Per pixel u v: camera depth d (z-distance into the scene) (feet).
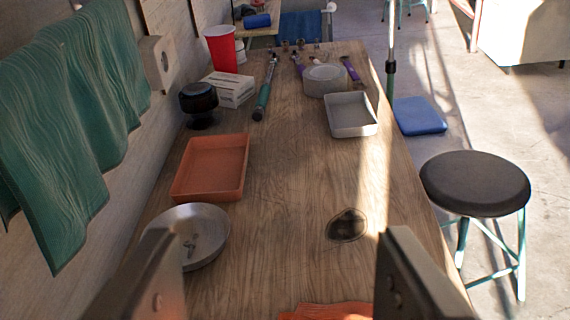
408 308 0.268
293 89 3.688
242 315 1.834
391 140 2.848
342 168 2.645
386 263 0.322
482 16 10.408
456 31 12.648
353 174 2.582
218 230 2.256
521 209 4.249
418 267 0.279
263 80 3.923
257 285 1.960
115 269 2.137
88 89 1.485
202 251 2.158
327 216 2.296
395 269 0.297
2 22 1.474
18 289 1.449
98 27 1.624
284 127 3.153
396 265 0.295
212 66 4.368
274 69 4.003
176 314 0.337
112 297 0.247
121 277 0.268
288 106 3.430
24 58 1.194
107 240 2.081
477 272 5.374
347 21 14.625
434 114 8.535
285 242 2.169
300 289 1.915
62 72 1.317
